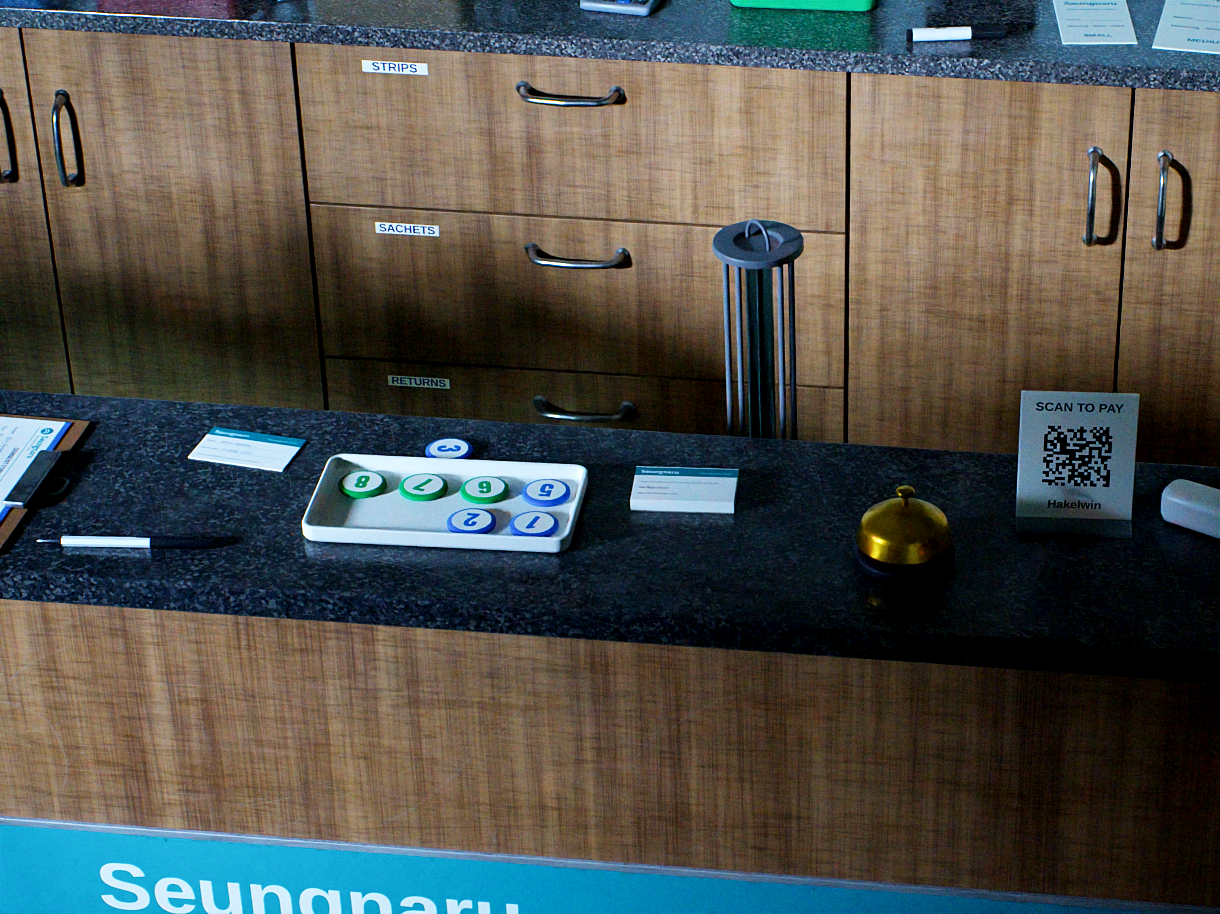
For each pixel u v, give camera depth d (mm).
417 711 2711
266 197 4283
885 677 2639
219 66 4183
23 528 2622
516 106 4168
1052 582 2571
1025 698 2636
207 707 2733
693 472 2691
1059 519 2656
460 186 4242
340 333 4388
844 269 4249
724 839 2752
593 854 2777
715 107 4138
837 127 4135
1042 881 2740
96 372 4466
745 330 4316
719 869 2771
